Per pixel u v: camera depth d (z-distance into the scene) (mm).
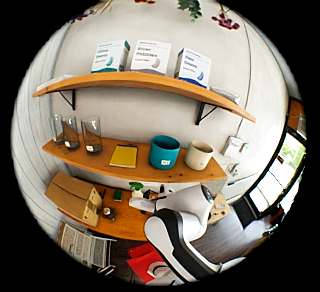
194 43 275
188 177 324
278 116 481
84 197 325
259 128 535
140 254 481
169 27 224
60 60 186
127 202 601
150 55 184
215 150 581
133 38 252
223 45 253
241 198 1408
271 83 301
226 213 549
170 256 57
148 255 255
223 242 528
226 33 189
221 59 307
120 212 502
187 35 250
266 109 444
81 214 232
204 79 223
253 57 234
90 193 376
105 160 318
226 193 1046
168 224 113
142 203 262
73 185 352
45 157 301
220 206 628
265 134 584
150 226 121
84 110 395
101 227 333
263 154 761
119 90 378
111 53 164
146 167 339
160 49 176
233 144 546
